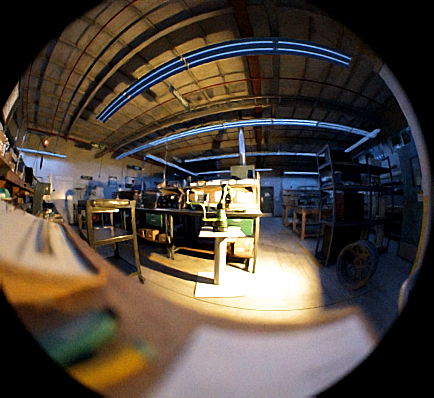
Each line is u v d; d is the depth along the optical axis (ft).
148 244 9.046
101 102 6.406
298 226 14.585
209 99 8.994
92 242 2.630
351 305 1.229
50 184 1.651
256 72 4.673
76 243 0.646
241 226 5.461
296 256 6.236
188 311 0.438
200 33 2.715
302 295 2.913
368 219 3.352
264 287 3.992
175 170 25.626
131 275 3.744
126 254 6.626
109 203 3.249
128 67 4.246
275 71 3.854
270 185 25.841
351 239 3.916
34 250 0.192
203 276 5.110
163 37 2.593
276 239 10.206
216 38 3.080
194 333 0.307
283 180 24.758
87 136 10.720
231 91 7.849
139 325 0.297
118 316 0.274
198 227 12.973
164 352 0.195
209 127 9.546
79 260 0.468
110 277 0.581
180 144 18.665
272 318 2.319
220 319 0.389
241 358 0.176
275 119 7.661
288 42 1.532
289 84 5.728
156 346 0.215
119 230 4.468
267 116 10.658
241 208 7.546
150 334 0.266
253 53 2.682
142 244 8.880
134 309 0.384
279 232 12.554
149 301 0.468
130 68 4.396
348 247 2.765
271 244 9.060
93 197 13.931
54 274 0.198
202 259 7.051
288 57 3.368
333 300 1.950
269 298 3.279
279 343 0.201
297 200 16.242
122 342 0.181
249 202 7.712
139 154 21.371
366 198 7.586
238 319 0.380
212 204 8.463
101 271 0.443
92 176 13.660
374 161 2.993
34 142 3.929
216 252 4.463
